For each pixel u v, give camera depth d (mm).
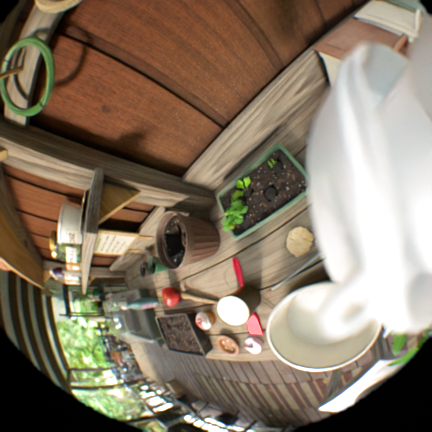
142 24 159
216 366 894
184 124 355
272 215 320
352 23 123
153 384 1217
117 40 161
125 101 255
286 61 305
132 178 312
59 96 169
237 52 261
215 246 433
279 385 412
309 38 259
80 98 200
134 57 206
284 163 336
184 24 186
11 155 107
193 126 369
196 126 372
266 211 346
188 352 325
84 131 251
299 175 308
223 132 382
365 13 94
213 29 209
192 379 914
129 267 912
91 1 76
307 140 339
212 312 386
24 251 245
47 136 179
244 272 372
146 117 302
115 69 199
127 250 655
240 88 333
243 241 406
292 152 380
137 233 547
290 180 321
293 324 228
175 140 379
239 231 378
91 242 176
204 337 346
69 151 214
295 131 388
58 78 145
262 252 359
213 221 500
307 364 114
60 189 309
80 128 241
